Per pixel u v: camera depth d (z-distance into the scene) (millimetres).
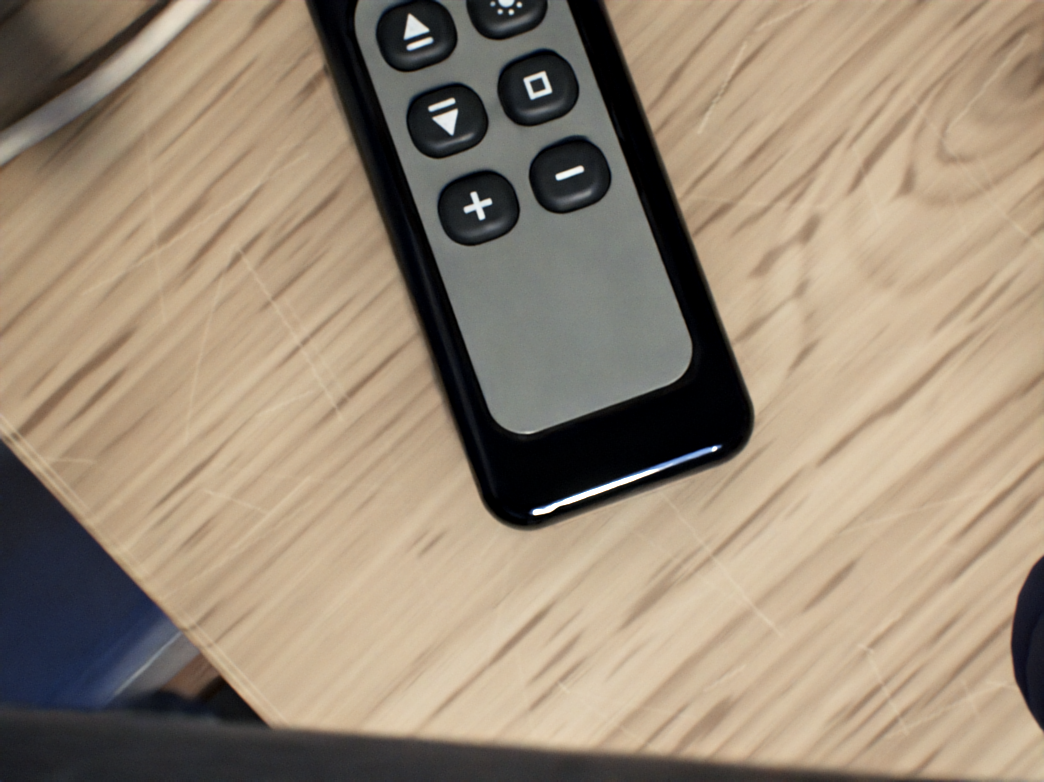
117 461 373
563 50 361
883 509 368
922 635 366
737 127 376
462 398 354
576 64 360
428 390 373
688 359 354
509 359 355
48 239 378
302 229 376
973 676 365
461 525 370
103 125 380
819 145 376
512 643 368
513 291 357
